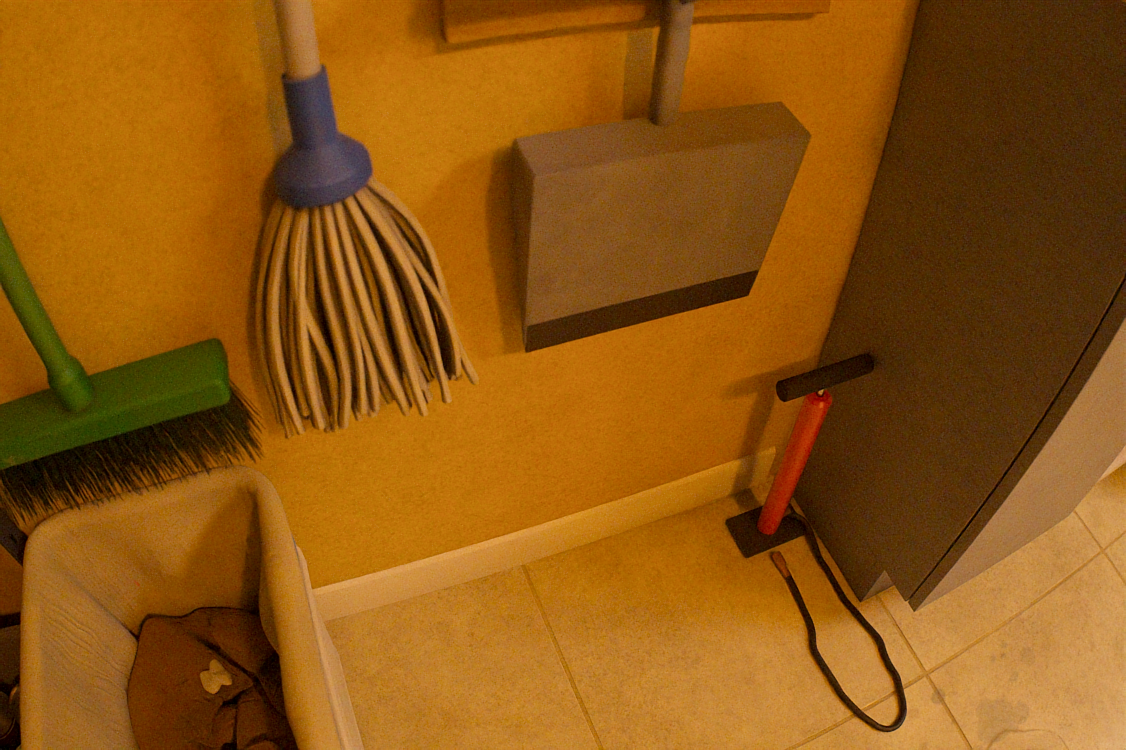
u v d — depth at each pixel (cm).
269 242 50.0
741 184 60.2
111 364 56.1
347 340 54.2
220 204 50.9
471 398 76.7
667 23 49.1
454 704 89.1
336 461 75.7
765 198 63.0
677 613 98.7
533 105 55.5
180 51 41.5
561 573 103.0
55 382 48.3
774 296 83.3
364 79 48.7
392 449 77.7
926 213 69.1
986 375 66.6
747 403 97.1
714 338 84.6
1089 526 105.5
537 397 80.4
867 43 61.7
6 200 42.1
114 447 53.9
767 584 101.5
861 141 70.7
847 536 99.0
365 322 52.8
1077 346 54.1
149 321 55.1
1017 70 51.6
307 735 50.5
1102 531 104.6
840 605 98.7
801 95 63.8
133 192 46.9
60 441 50.5
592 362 79.7
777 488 98.3
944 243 67.8
